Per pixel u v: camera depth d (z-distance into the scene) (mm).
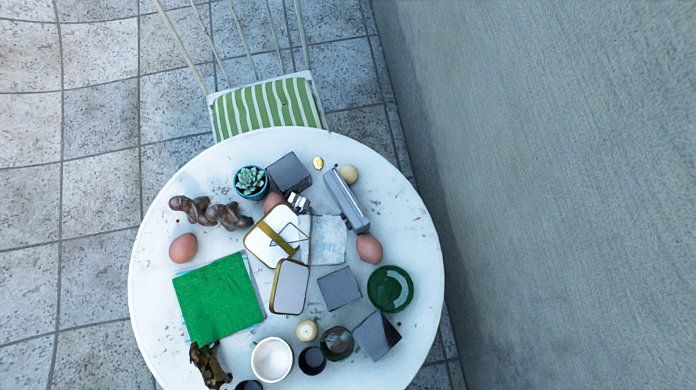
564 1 560
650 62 446
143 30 1953
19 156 1759
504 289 985
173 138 1786
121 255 1636
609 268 571
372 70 1882
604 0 493
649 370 538
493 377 1173
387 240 929
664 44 431
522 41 693
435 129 1311
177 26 1957
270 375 816
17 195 1709
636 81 465
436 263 915
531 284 835
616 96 497
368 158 986
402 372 850
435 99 1254
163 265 911
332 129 1798
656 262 484
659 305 495
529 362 904
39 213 1687
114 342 1539
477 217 1080
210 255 918
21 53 1904
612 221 548
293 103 1296
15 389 1501
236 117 1278
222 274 902
